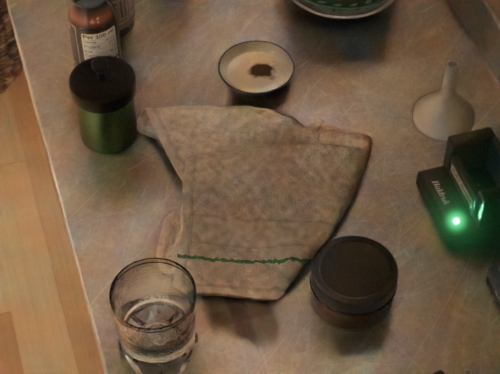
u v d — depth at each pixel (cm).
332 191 125.7
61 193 129.2
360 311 114.2
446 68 129.6
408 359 115.4
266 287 120.1
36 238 239.1
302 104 137.5
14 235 239.6
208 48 143.7
